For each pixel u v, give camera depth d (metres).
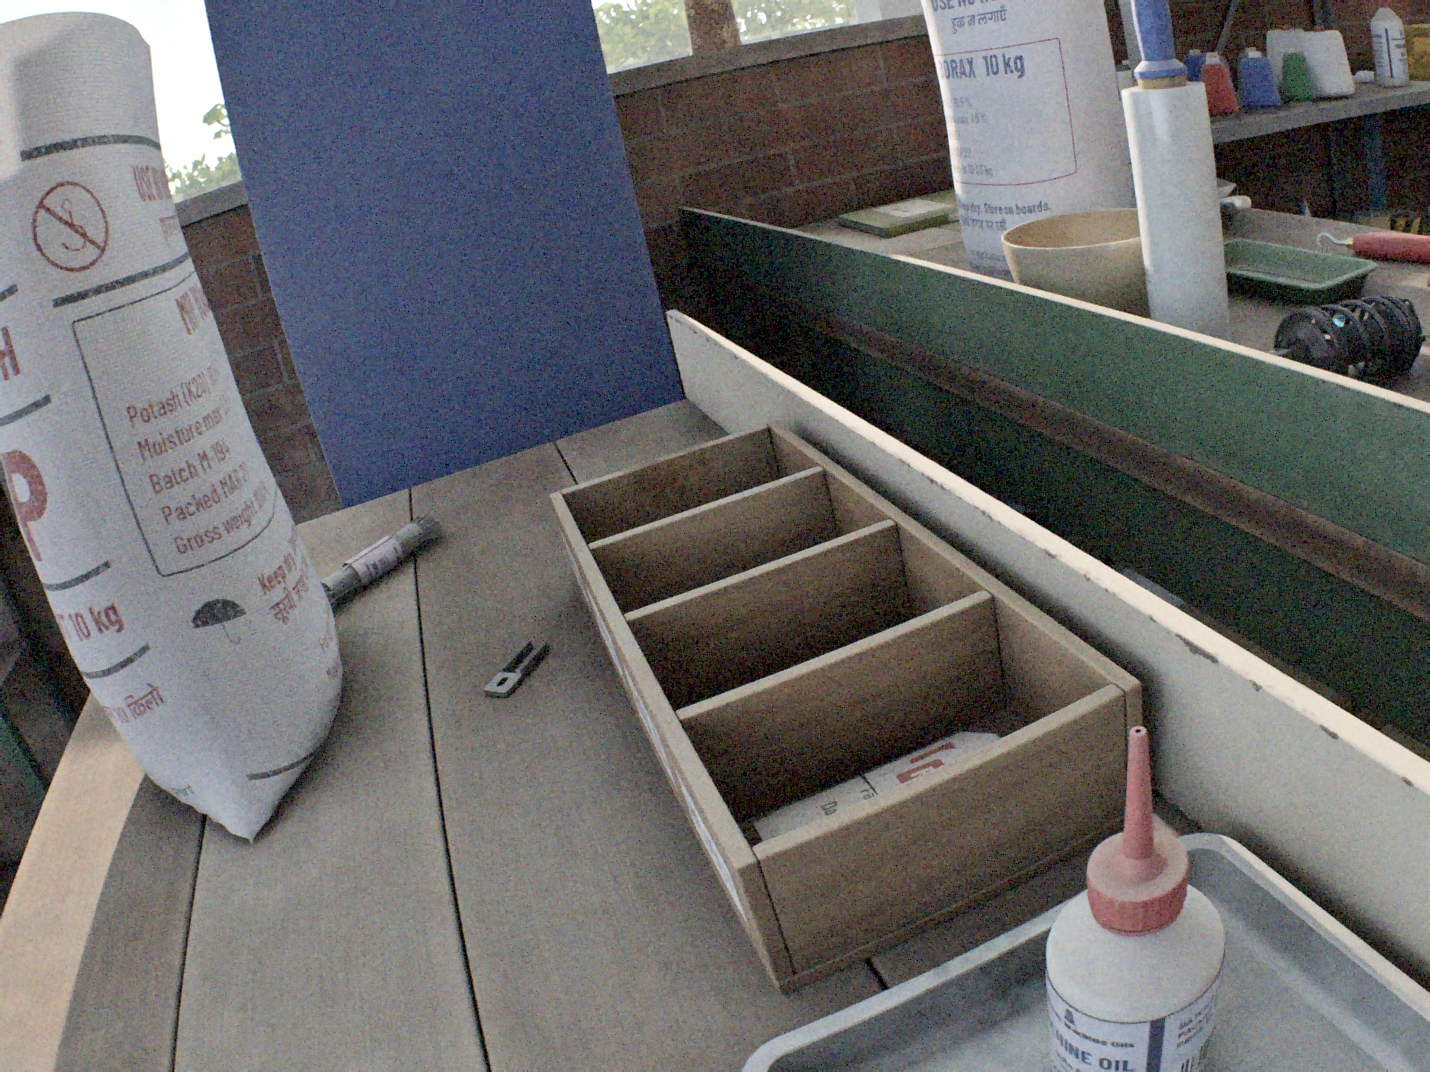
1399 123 2.701
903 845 0.367
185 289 0.554
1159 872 0.253
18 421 0.437
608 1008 0.372
